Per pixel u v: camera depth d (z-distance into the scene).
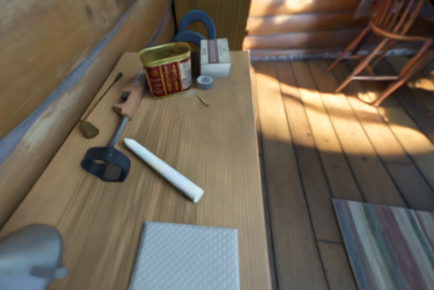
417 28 1.273
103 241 0.223
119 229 0.230
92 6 0.389
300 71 1.845
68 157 0.304
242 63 0.427
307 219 1.037
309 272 0.898
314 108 1.535
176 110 0.350
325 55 1.898
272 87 1.737
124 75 0.437
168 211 0.238
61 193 0.266
